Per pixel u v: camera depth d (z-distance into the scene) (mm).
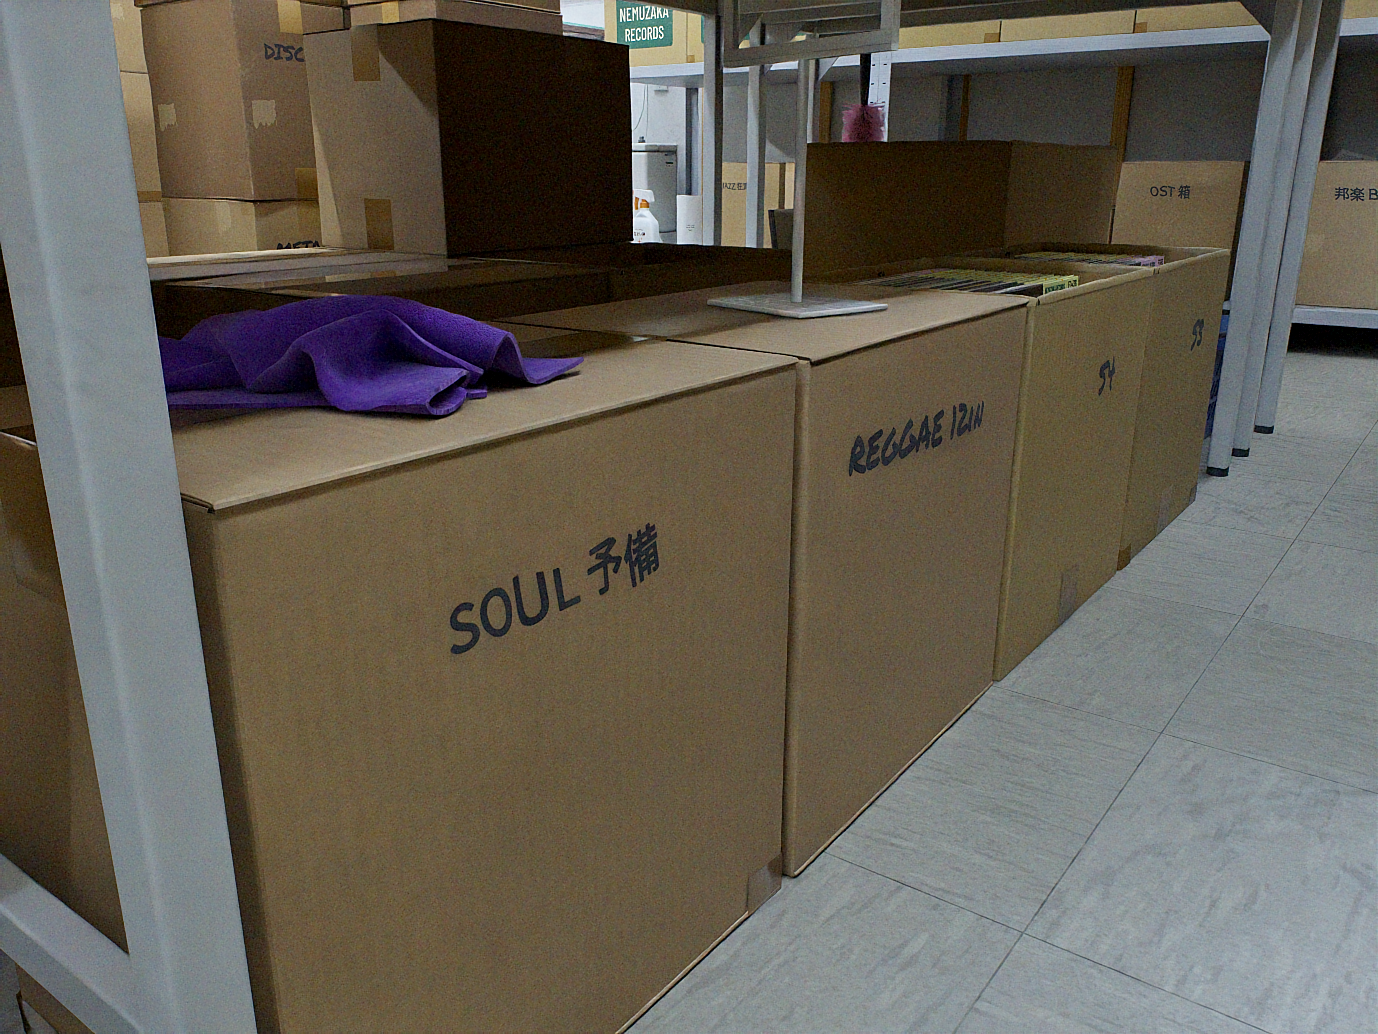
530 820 482
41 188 275
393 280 986
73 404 291
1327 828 756
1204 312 1338
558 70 1339
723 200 3635
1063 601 1079
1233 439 1615
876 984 611
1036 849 732
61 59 273
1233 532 1371
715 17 1934
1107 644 1048
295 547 359
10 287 294
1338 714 914
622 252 1476
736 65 789
